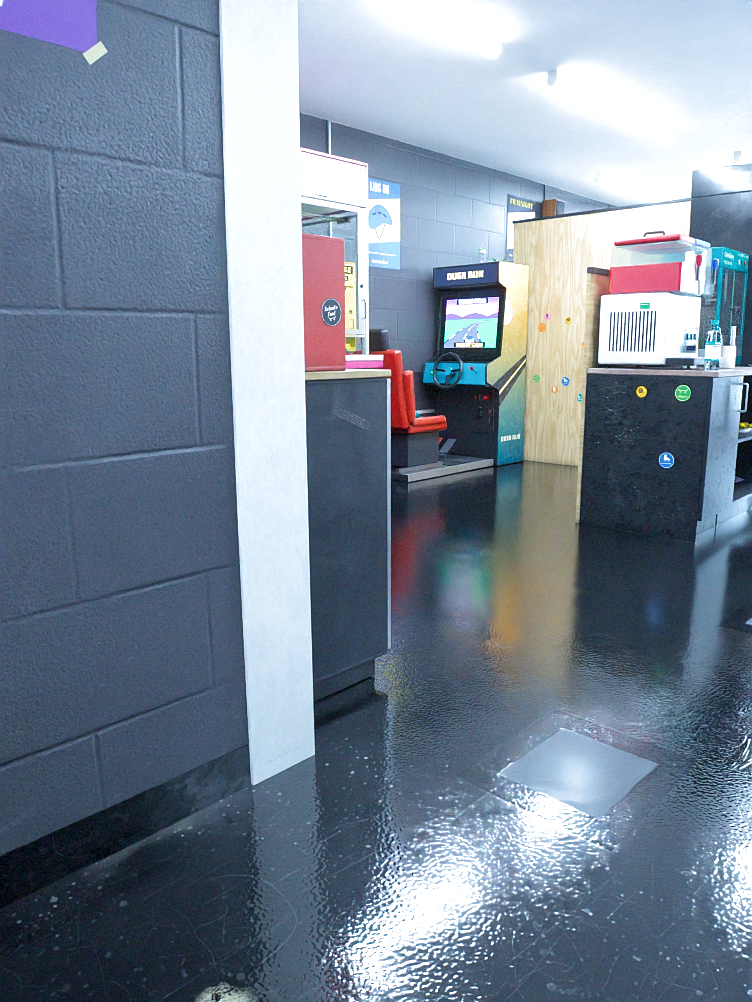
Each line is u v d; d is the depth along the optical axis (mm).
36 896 1133
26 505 1059
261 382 1322
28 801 1120
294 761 1517
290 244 1324
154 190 1131
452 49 3523
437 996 955
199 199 1189
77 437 1101
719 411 3180
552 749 1569
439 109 4441
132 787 1254
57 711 1137
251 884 1169
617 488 3461
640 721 1682
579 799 1389
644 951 1022
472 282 5234
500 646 2125
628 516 3443
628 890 1145
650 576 2764
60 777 1154
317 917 1098
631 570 2842
